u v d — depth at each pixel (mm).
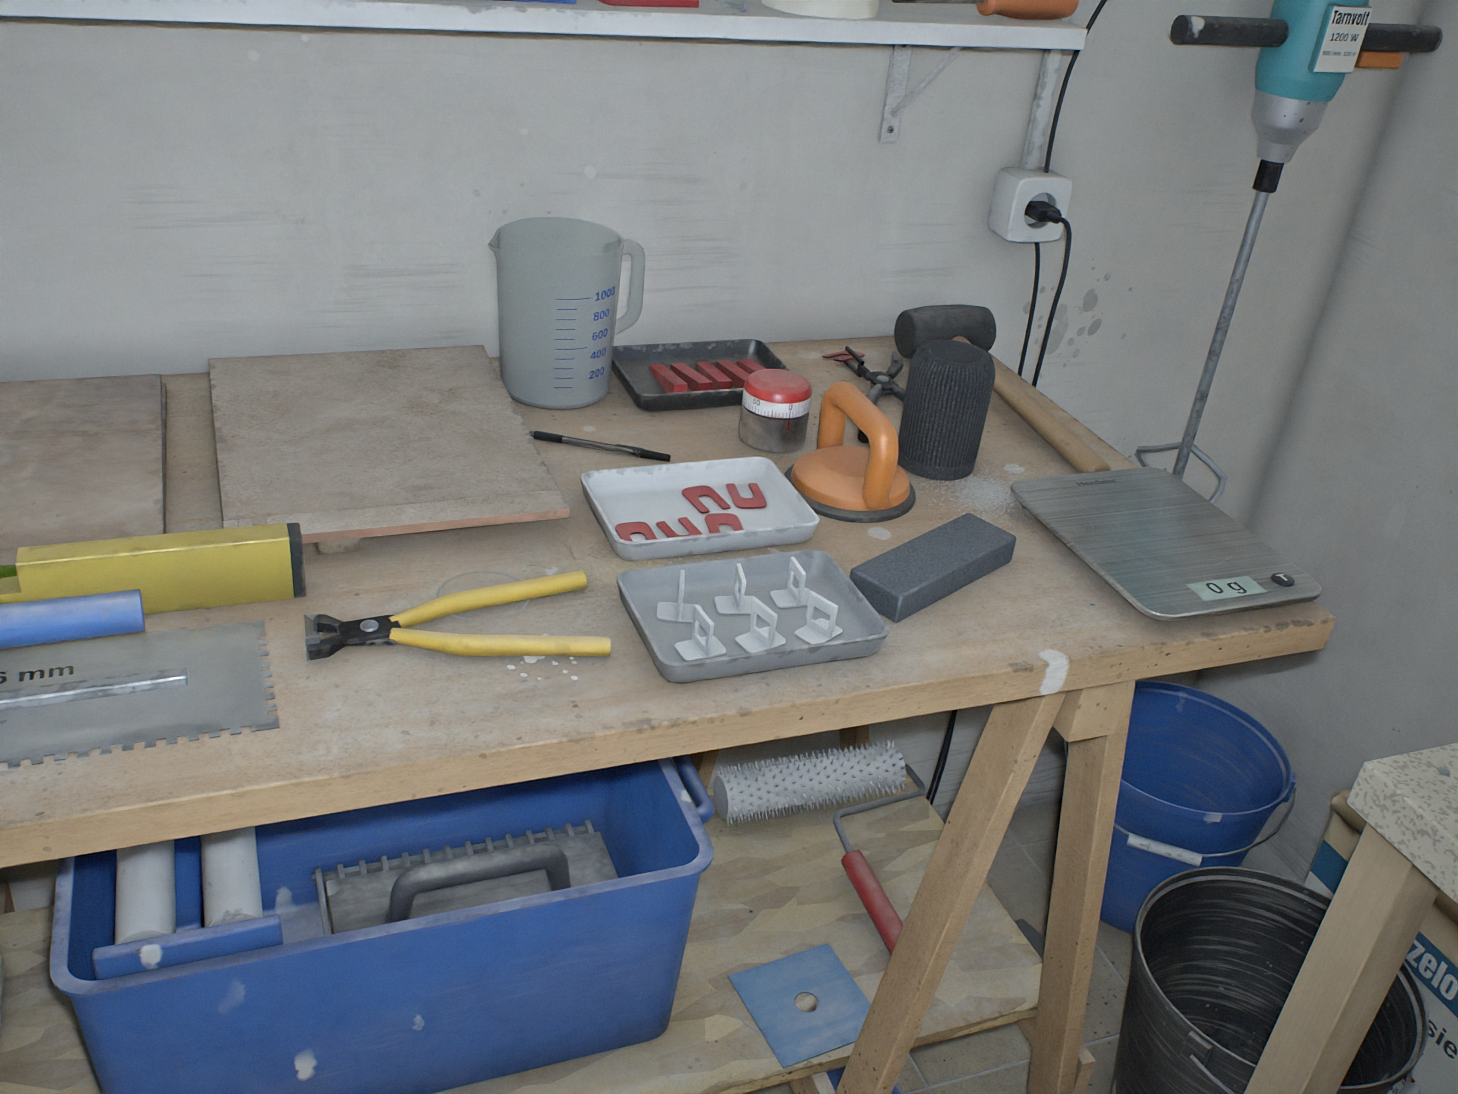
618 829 1405
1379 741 1685
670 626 932
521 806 1417
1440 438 1555
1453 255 1514
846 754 1588
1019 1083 1586
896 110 1333
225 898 1038
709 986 1340
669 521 1061
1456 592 1556
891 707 908
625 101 1249
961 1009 1344
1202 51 1442
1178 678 1985
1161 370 1658
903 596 956
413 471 1042
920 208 1419
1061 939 1236
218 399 1120
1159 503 1136
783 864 1500
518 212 1267
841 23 1085
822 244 1400
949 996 1357
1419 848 871
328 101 1157
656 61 1240
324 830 1342
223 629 884
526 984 1160
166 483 1046
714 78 1267
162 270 1181
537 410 1224
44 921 1333
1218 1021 1619
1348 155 1587
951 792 1936
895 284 1457
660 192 1307
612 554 1015
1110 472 1180
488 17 988
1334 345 1688
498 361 1313
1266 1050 1069
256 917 1034
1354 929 968
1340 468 1699
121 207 1143
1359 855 956
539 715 837
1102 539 1071
